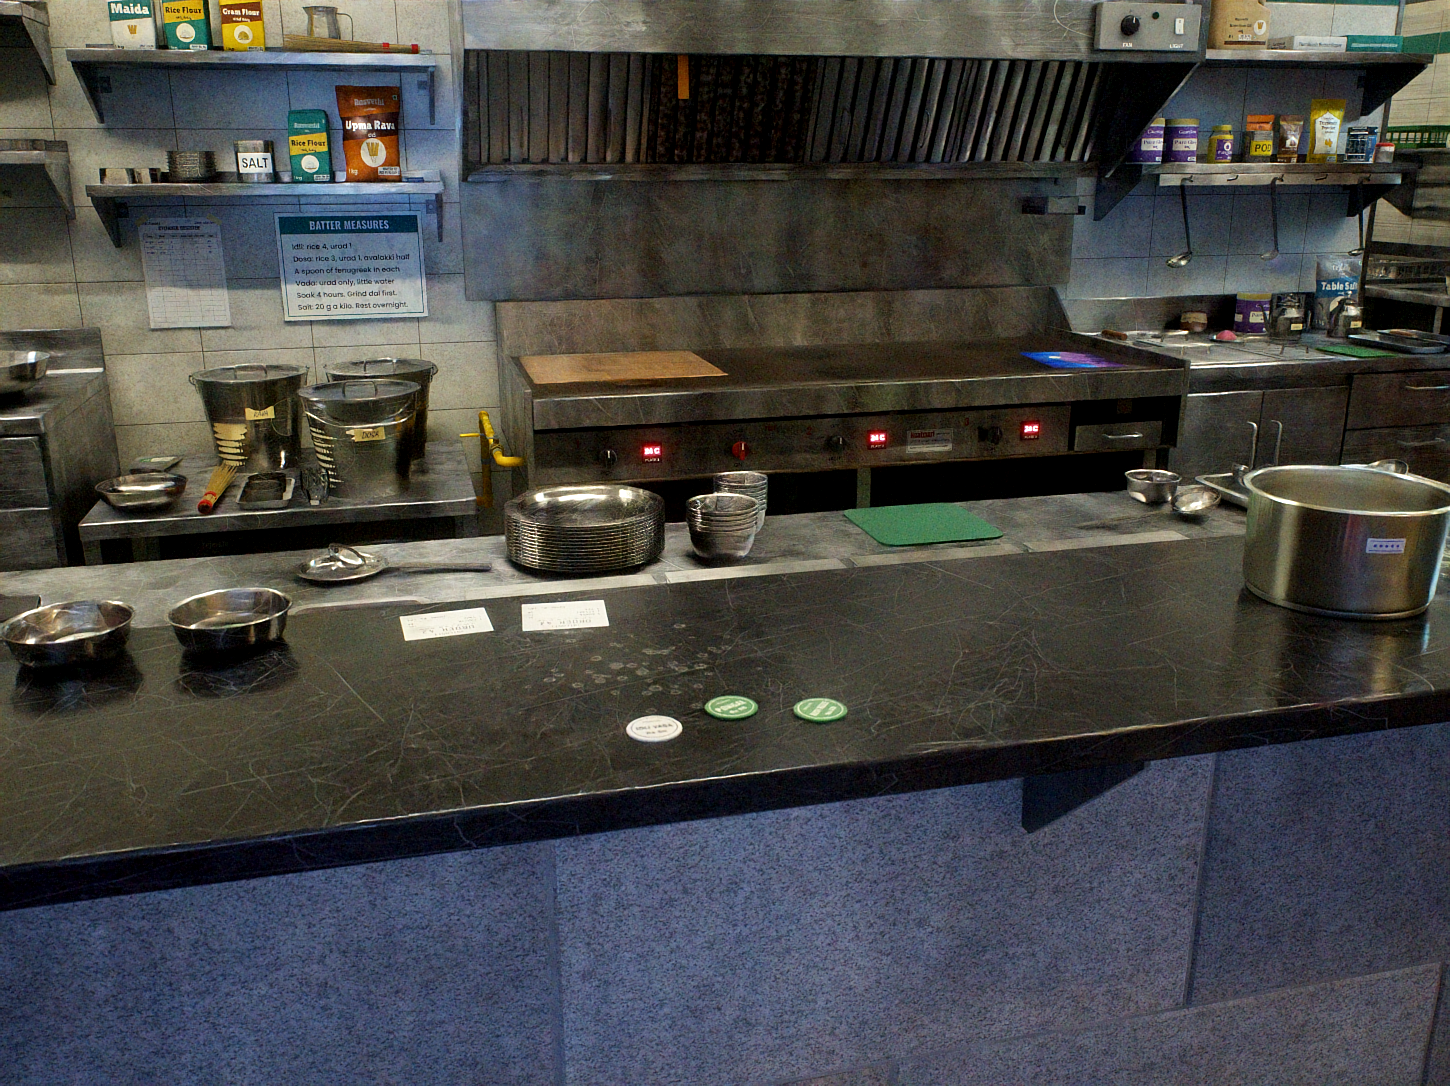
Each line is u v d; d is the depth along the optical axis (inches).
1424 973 50.69
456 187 140.98
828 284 154.19
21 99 128.17
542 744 32.97
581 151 137.24
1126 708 35.01
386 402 117.77
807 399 123.42
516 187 141.90
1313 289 172.31
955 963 44.57
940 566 47.41
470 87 128.93
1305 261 170.77
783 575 46.44
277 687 36.64
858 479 131.15
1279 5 159.46
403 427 120.39
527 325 145.02
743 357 144.07
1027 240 159.08
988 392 128.09
